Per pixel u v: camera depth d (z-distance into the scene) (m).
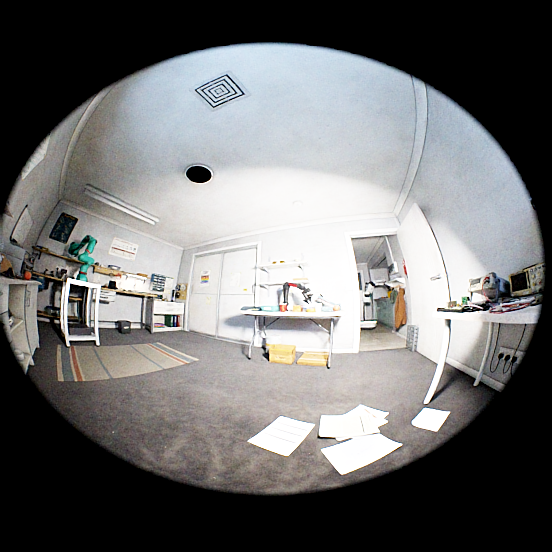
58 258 0.996
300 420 0.476
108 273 1.819
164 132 0.678
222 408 0.581
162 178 1.310
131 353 1.097
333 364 1.345
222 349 1.930
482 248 0.413
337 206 1.967
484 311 0.196
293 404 0.663
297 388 0.894
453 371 0.417
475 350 0.321
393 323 2.386
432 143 0.413
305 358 1.542
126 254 2.314
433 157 0.533
